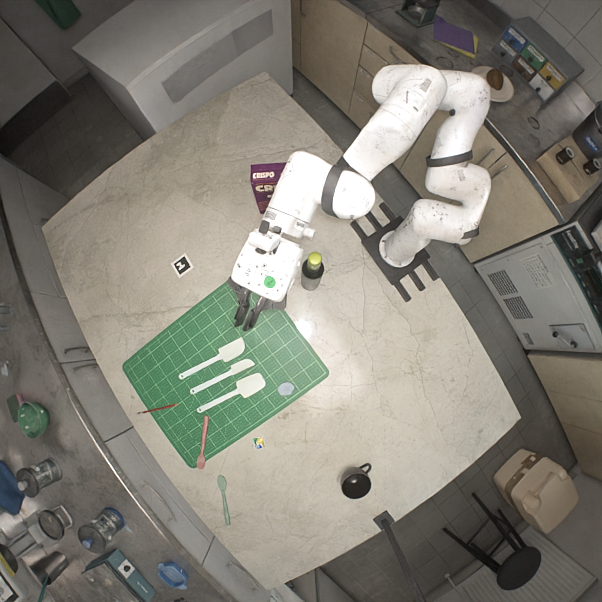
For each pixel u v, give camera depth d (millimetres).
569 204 858
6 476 706
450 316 916
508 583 1002
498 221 1214
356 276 928
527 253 1191
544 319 1309
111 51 876
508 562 1017
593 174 807
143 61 863
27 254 957
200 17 887
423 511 1579
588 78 783
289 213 419
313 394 894
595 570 880
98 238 944
